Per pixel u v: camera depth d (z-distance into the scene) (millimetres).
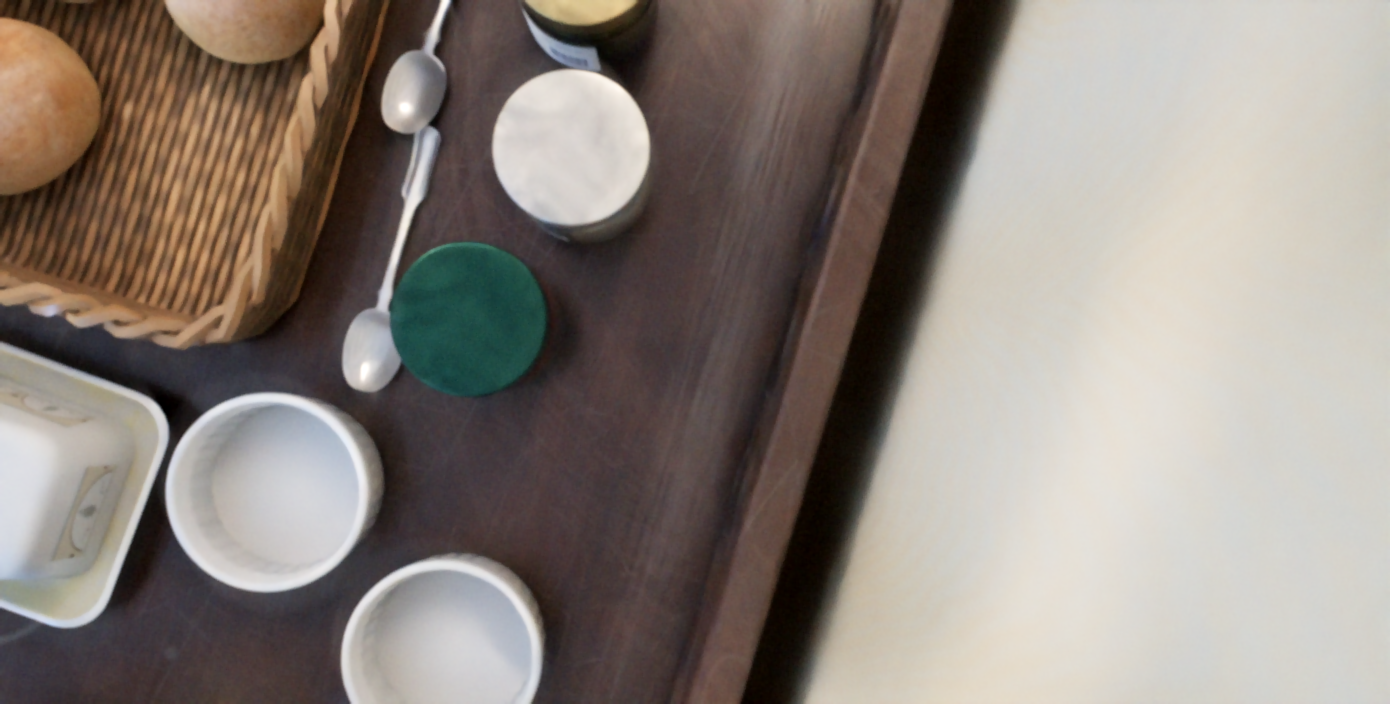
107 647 570
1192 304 233
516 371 486
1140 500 229
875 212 476
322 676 573
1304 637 163
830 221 493
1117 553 233
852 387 628
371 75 568
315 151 524
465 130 570
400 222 562
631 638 577
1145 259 265
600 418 574
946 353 433
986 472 337
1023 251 369
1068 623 246
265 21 523
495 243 571
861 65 529
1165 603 207
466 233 571
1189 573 201
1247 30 246
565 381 574
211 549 535
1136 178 287
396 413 572
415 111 566
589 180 485
